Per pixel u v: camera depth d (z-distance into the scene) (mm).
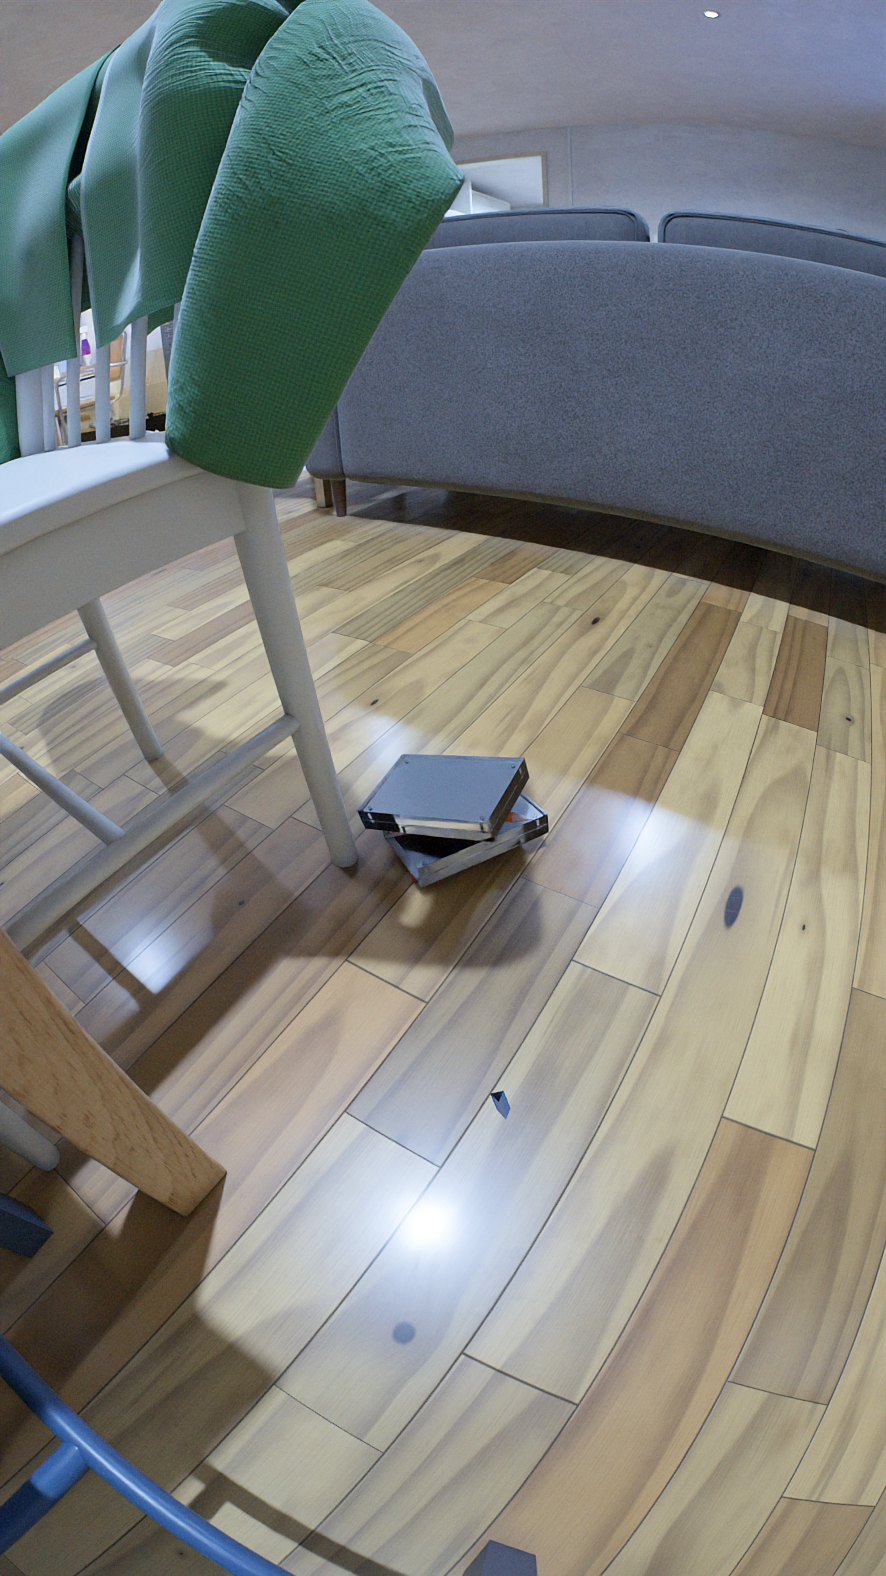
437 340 1207
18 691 636
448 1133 454
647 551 1445
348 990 563
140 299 314
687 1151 424
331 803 615
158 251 278
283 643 487
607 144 2632
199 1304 335
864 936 566
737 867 657
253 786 796
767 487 1045
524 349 1130
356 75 196
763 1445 221
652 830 709
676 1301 329
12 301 404
